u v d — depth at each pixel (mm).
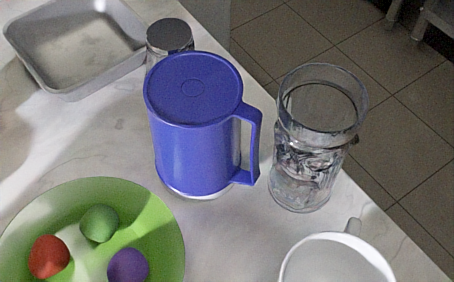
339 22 1926
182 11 724
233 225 528
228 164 506
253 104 623
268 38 1878
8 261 491
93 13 704
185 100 447
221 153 478
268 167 570
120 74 633
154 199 527
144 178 562
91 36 693
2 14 722
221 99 448
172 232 506
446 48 1843
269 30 1903
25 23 652
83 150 585
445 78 1757
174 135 444
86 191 536
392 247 513
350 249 460
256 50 1842
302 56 1823
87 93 617
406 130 1628
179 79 462
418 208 1465
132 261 470
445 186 1507
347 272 480
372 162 1557
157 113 438
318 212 537
